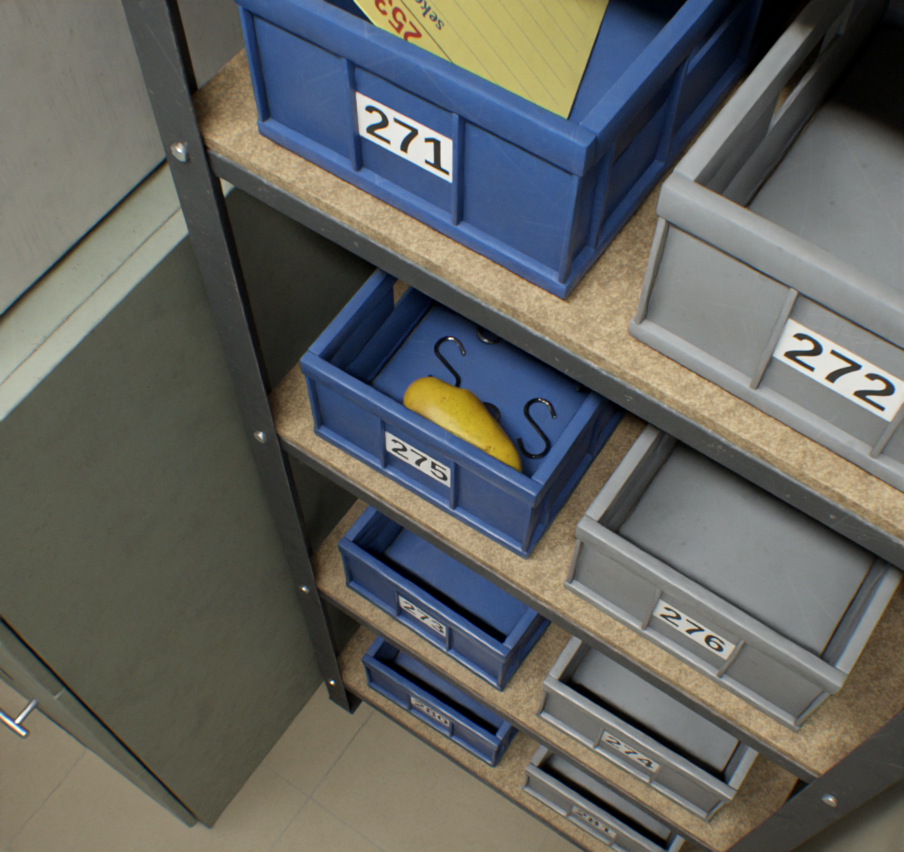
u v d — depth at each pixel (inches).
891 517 21.37
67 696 39.89
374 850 62.17
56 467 31.83
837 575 34.70
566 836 57.76
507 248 23.29
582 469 36.02
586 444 35.36
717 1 21.42
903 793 33.36
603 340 23.19
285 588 52.95
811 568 34.81
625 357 23.01
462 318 39.04
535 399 37.37
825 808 33.52
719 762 45.30
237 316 31.84
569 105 25.31
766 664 30.82
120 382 32.41
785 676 30.67
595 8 26.66
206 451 39.16
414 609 46.13
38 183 28.21
